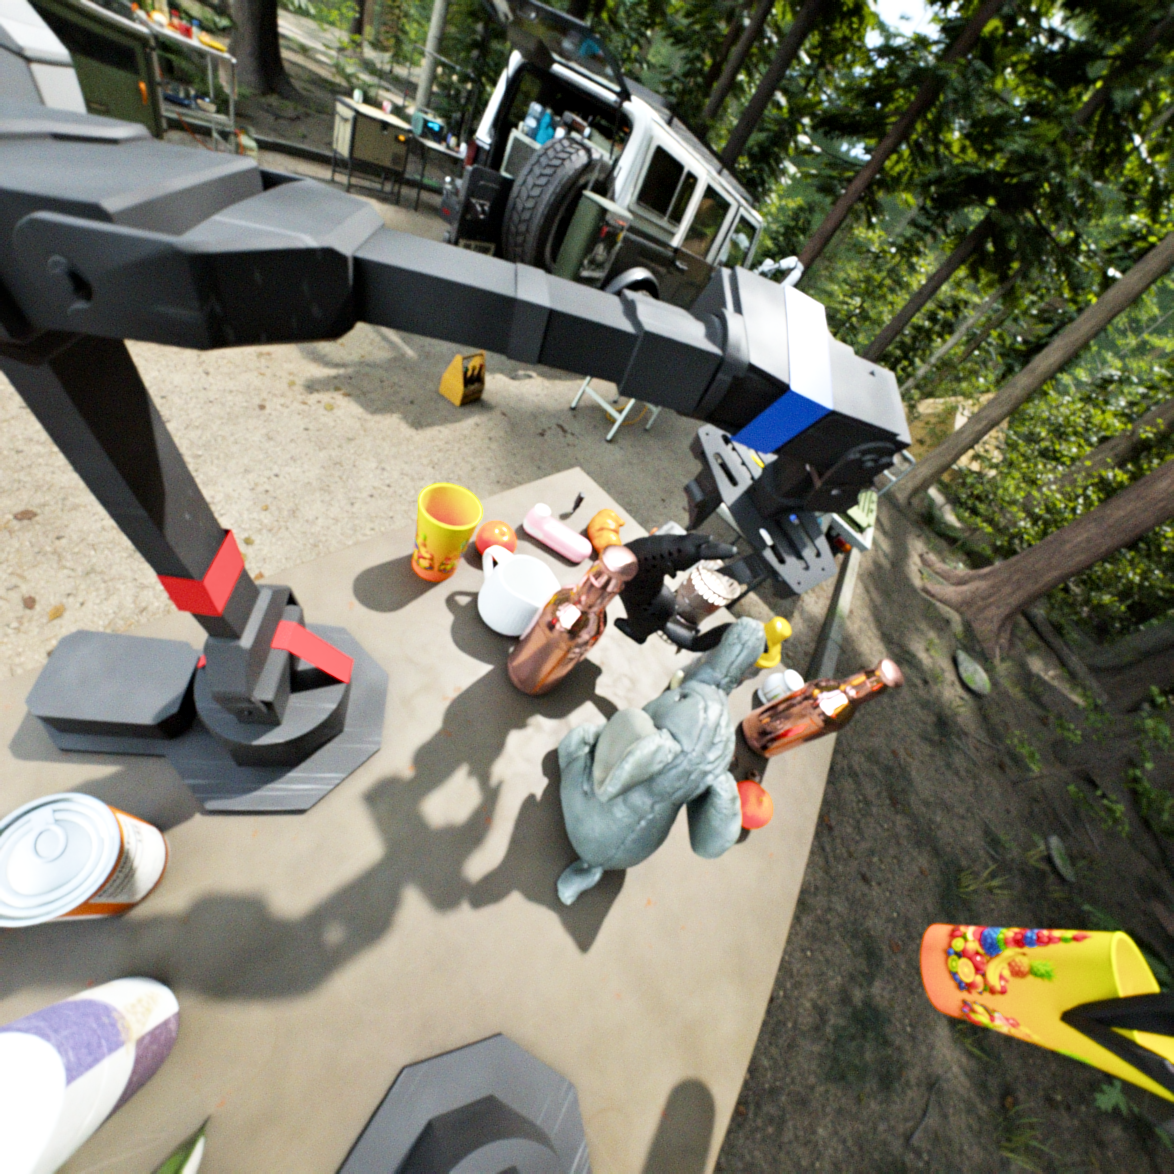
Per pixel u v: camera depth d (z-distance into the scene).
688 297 4.198
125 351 0.149
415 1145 0.249
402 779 0.419
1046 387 5.525
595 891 0.435
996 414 6.041
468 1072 0.292
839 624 2.846
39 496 1.139
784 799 0.632
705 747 0.366
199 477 1.465
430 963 0.336
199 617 0.238
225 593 0.240
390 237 0.132
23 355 0.105
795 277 4.690
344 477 1.795
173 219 0.097
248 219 0.096
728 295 0.168
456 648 0.540
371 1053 0.280
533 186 1.901
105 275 0.082
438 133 4.330
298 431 1.828
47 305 0.088
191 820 0.317
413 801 0.411
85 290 0.084
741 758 0.645
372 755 0.416
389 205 4.406
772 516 0.303
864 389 0.182
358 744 0.411
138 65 2.382
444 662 0.520
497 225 2.114
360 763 0.402
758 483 0.287
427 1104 0.269
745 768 0.636
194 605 0.227
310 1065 0.260
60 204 0.074
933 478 6.922
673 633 0.556
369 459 1.929
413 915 0.353
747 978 0.442
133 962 0.248
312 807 0.368
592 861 0.411
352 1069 0.269
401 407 2.273
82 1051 0.152
